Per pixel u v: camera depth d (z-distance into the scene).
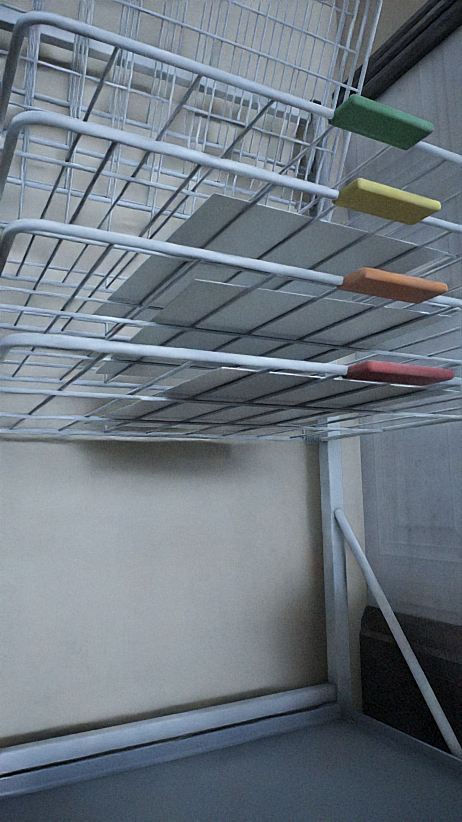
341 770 0.592
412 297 0.381
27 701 0.637
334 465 0.797
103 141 0.771
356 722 0.706
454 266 0.755
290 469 0.837
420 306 0.804
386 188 0.360
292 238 0.432
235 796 0.545
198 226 0.415
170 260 0.474
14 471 0.664
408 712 0.759
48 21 0.294
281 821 0.500
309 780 0.573
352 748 0.643
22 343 0.268
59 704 0.652
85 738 0.605
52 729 0.645
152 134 0.728
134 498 0.725
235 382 0.389
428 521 0.773
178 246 0.309
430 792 0.542
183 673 0.723
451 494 0.742
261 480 0.812
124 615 0.700
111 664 0.685
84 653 0.672
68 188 0.661
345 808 0.519
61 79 0.755
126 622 0.700
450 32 0.774
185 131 0.832
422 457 0.788
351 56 0.966
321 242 0.446
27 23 0.295
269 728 0.687
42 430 0.633
